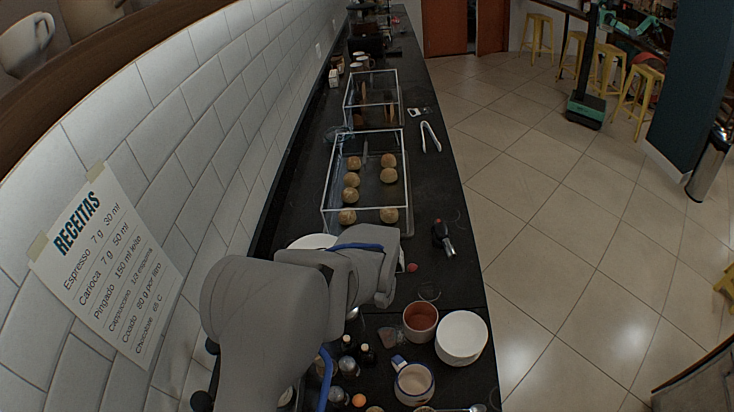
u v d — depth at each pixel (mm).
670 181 2149
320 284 199
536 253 1906
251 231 918
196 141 653
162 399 438
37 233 255
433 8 4077
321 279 202
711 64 1363
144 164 484
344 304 261
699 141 1774
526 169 2506
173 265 548
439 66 4287
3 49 127
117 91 404
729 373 502
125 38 219
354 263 318
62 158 302
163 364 469
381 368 689
